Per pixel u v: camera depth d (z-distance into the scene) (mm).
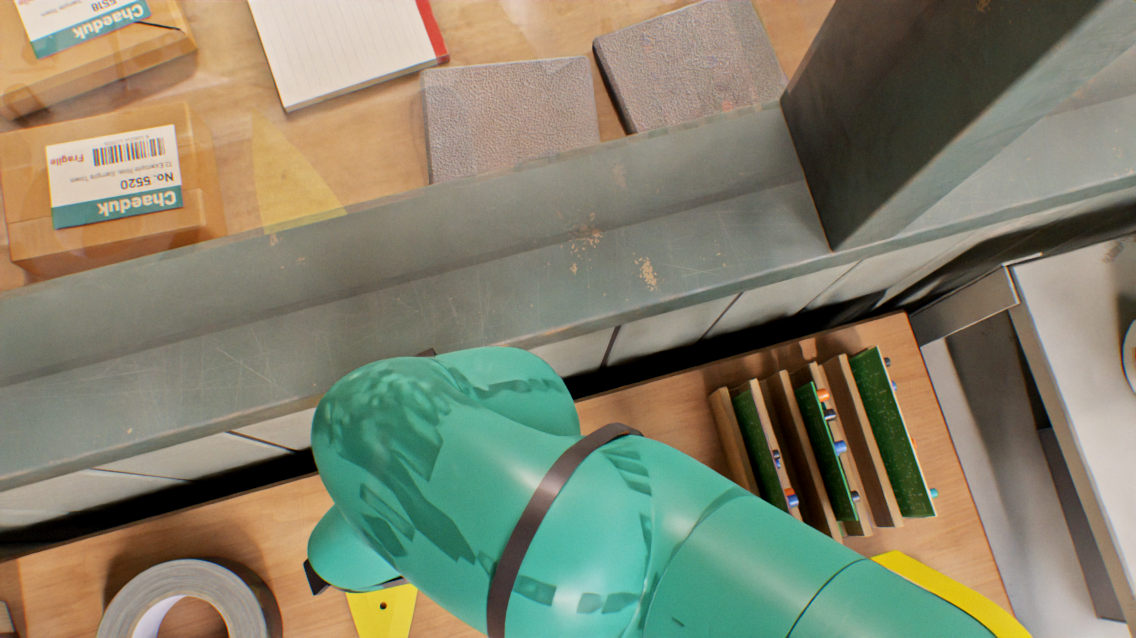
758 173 626
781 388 800
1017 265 752
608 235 612
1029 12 358
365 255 602
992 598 821
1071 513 979
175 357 582
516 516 327
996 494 996
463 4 855
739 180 624
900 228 595
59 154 744
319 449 401
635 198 618
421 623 794
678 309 700
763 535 333
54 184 739
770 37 863
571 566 320
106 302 587
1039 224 788
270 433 726
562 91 818
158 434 572
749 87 827
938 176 489
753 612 312
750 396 754
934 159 457
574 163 621
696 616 323
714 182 623
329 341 589
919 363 862
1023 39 365
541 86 818
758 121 634
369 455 376
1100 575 951
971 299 815
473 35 849
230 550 799
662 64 828
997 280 766
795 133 622
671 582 332
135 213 737
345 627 791
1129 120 647
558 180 618
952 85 423
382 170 818
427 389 379
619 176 621
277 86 817
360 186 814
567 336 628
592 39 854
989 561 827
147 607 739
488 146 804
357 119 827
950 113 430
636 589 334
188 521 802
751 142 630
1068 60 364
